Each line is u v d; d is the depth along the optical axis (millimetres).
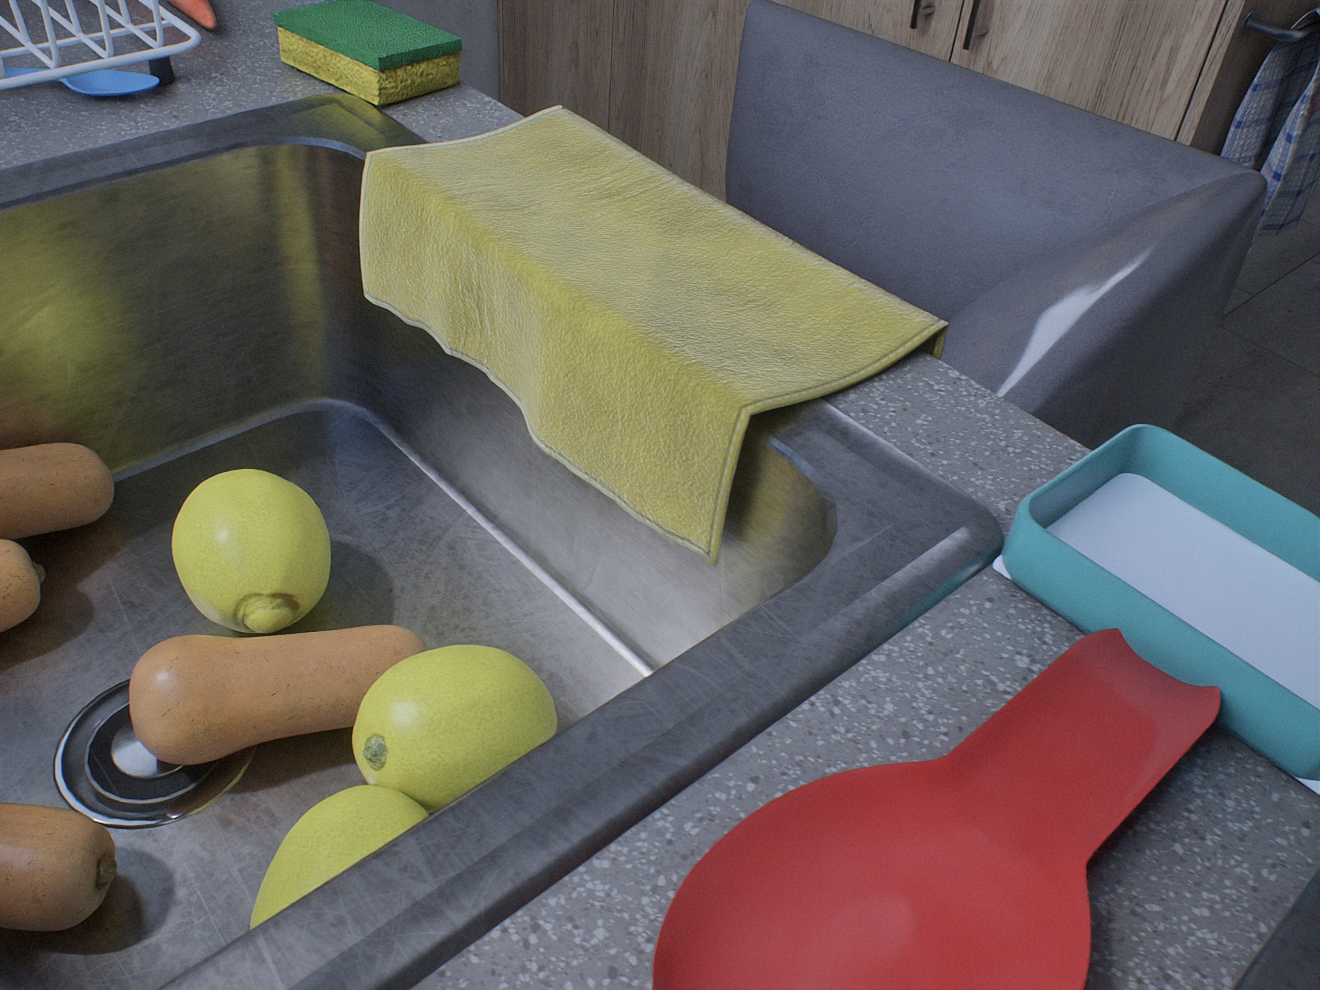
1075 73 1481
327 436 708
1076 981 276
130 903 469
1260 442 2064
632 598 578
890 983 287
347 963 283
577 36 2203
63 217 575
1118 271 989
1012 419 488
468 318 589
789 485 460
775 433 463
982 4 1540
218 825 500
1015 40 1526
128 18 685
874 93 1349
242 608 544
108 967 448
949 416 486
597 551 587
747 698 357
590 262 544
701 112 2033
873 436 465
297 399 725
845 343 513
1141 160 1211
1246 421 2112
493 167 616
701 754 340
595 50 2180
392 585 617
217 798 509
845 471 449
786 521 468
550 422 544
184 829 497
